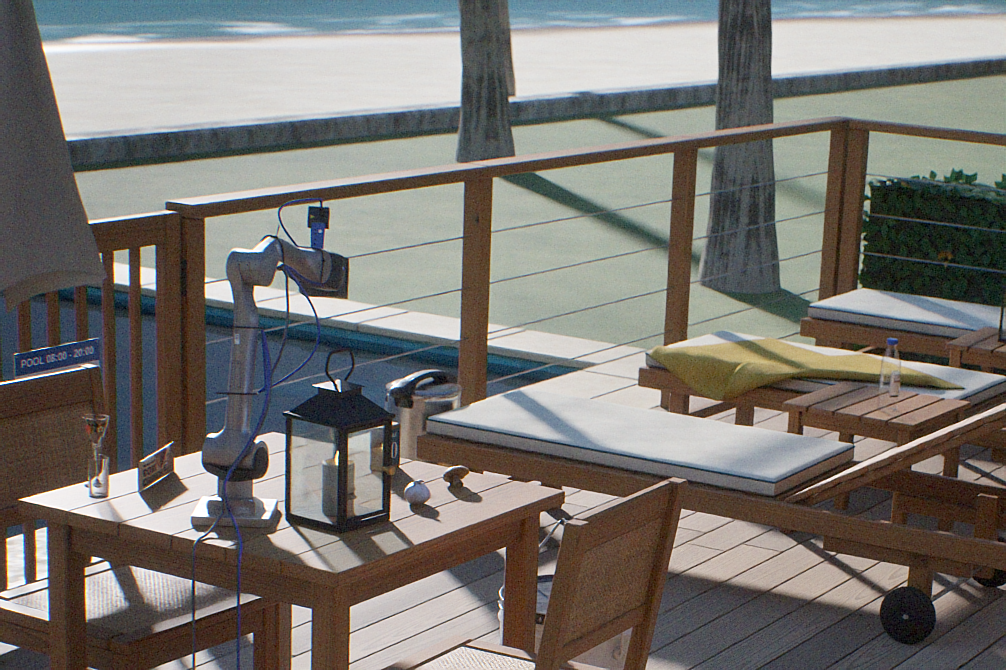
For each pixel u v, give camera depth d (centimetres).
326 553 408.9
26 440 475.1
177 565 421.2
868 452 835.4
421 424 695.9
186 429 624.9
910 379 766.1
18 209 320.6
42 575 588.3
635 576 426.9
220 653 577.7
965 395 762.8
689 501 643.8
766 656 602.6
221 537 414.5
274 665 486.9
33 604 465.2
